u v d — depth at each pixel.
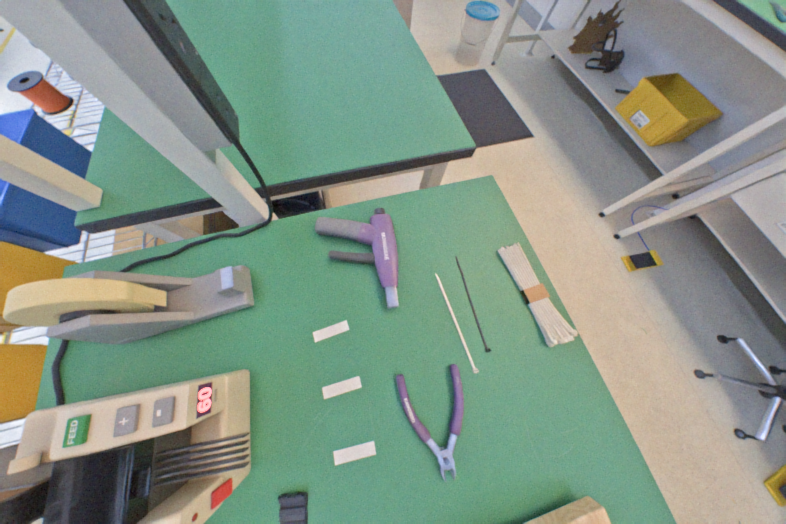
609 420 0.243
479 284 0.294
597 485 0.222
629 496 0.219
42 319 0.176
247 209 0.307
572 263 1.133
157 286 0.238
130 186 0.334
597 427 0.240
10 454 0.304
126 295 0.194
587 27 1.333
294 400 0.242
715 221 1.020
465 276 0.297
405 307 0.281
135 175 0.341
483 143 1.397
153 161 0.352
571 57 1.451
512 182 1.305
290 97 0.411
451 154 0.381
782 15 0.600
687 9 1.100
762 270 0.937
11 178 0.247
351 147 0.371
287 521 0.203
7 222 0.360
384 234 0.291
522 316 0.281
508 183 1.301
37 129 0.432
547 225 1.208
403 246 0.310
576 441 0.235
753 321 1.051
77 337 0.192
